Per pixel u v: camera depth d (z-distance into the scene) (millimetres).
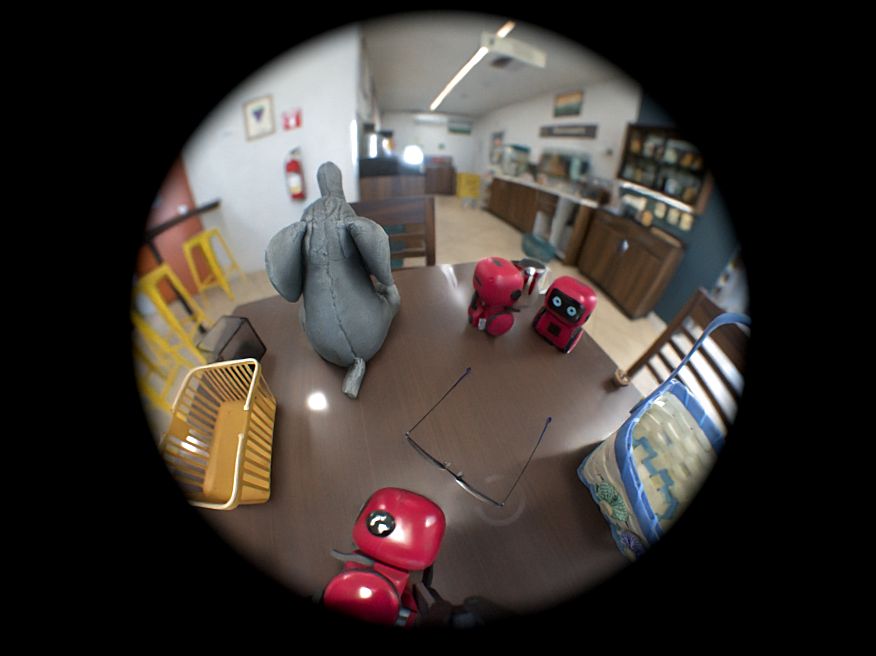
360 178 1747
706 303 306
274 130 1139
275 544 101
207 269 1663
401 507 111
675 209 1092
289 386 254
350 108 1253
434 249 683
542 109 2334
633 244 1444
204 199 1221
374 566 79
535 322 351
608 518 121
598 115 1482
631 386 272
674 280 1291
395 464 197
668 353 1309
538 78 1672
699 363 1188
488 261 313
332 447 202
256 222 1695
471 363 312
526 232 3125
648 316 1659
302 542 112
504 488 179
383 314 284
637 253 1421
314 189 1704
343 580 60
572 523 137
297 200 1583
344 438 213
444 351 327
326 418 229
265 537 103
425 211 613
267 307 385
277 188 1554
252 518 113
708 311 300
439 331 360
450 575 108
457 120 4652
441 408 255
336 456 195
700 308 325
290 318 362
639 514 71
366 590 57
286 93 941
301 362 289
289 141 1284
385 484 179
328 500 155
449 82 2328
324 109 1185
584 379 289
